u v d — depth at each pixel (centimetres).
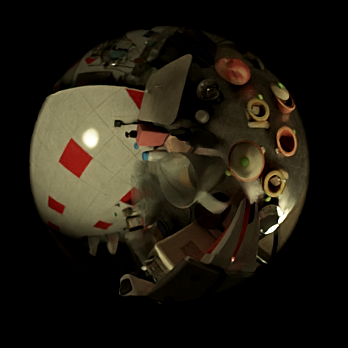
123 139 49.9
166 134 40.2
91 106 28.7
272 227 6.6
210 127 23.8
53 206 25.2
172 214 42.7
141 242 60.6
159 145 43.5
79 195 44.1
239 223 6.4
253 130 14.0
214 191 24.4
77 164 37.0
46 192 19.3
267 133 11.1
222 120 20.3
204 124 25.3
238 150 12.3
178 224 39.3
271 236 30.5
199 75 21.7
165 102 23.3
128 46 35.4
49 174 21.6
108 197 61.8
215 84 15.3
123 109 40.6
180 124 33.6
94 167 45.7
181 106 26.1
